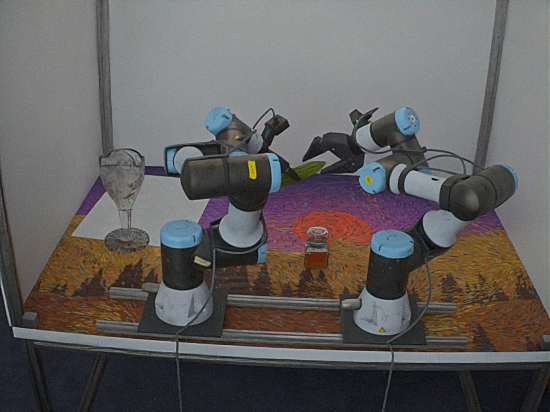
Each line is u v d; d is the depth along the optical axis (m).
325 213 1.997
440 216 1.417
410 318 1.500
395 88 2.110
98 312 1.508
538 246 1.664
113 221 1.895
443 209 1.288
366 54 2.063
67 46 1.735
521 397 2.342
